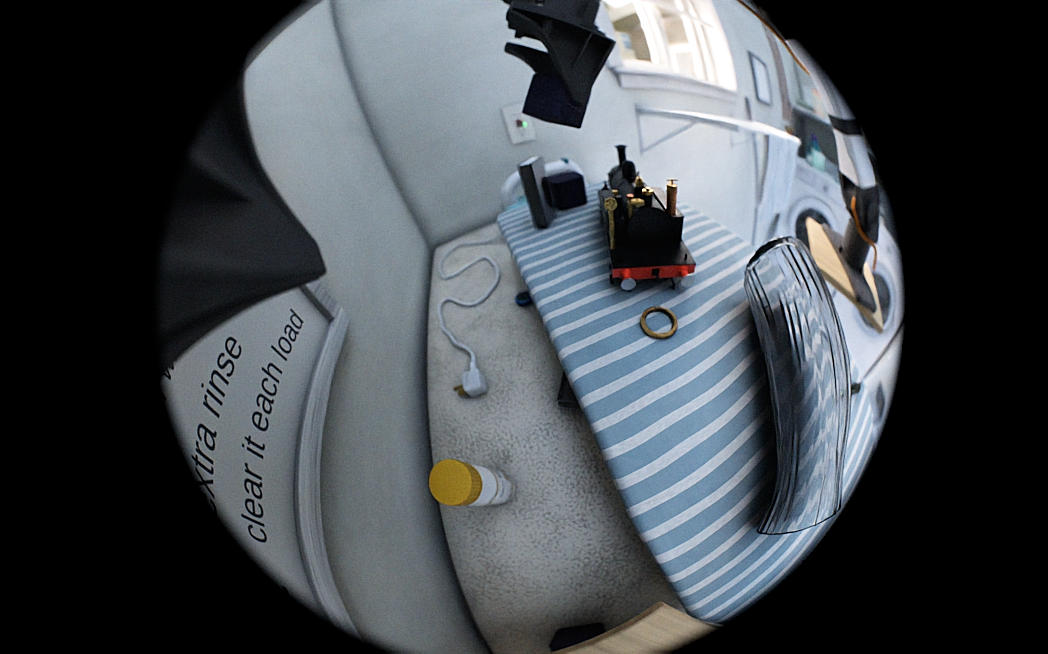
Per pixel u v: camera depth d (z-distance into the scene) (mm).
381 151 454
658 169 693
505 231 371
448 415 291
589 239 293
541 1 106
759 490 62
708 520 68
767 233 1176
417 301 459
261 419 68
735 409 111
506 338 363
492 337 371
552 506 184
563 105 167
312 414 113
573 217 346
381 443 195
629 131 582
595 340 190
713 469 91
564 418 254
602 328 196
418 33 256
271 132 95
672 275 187
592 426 146
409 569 99
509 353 341
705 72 491
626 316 197
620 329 190
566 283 247
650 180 718
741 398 114
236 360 63
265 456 56
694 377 140
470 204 634
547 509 183
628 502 100
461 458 244
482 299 436
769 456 74
